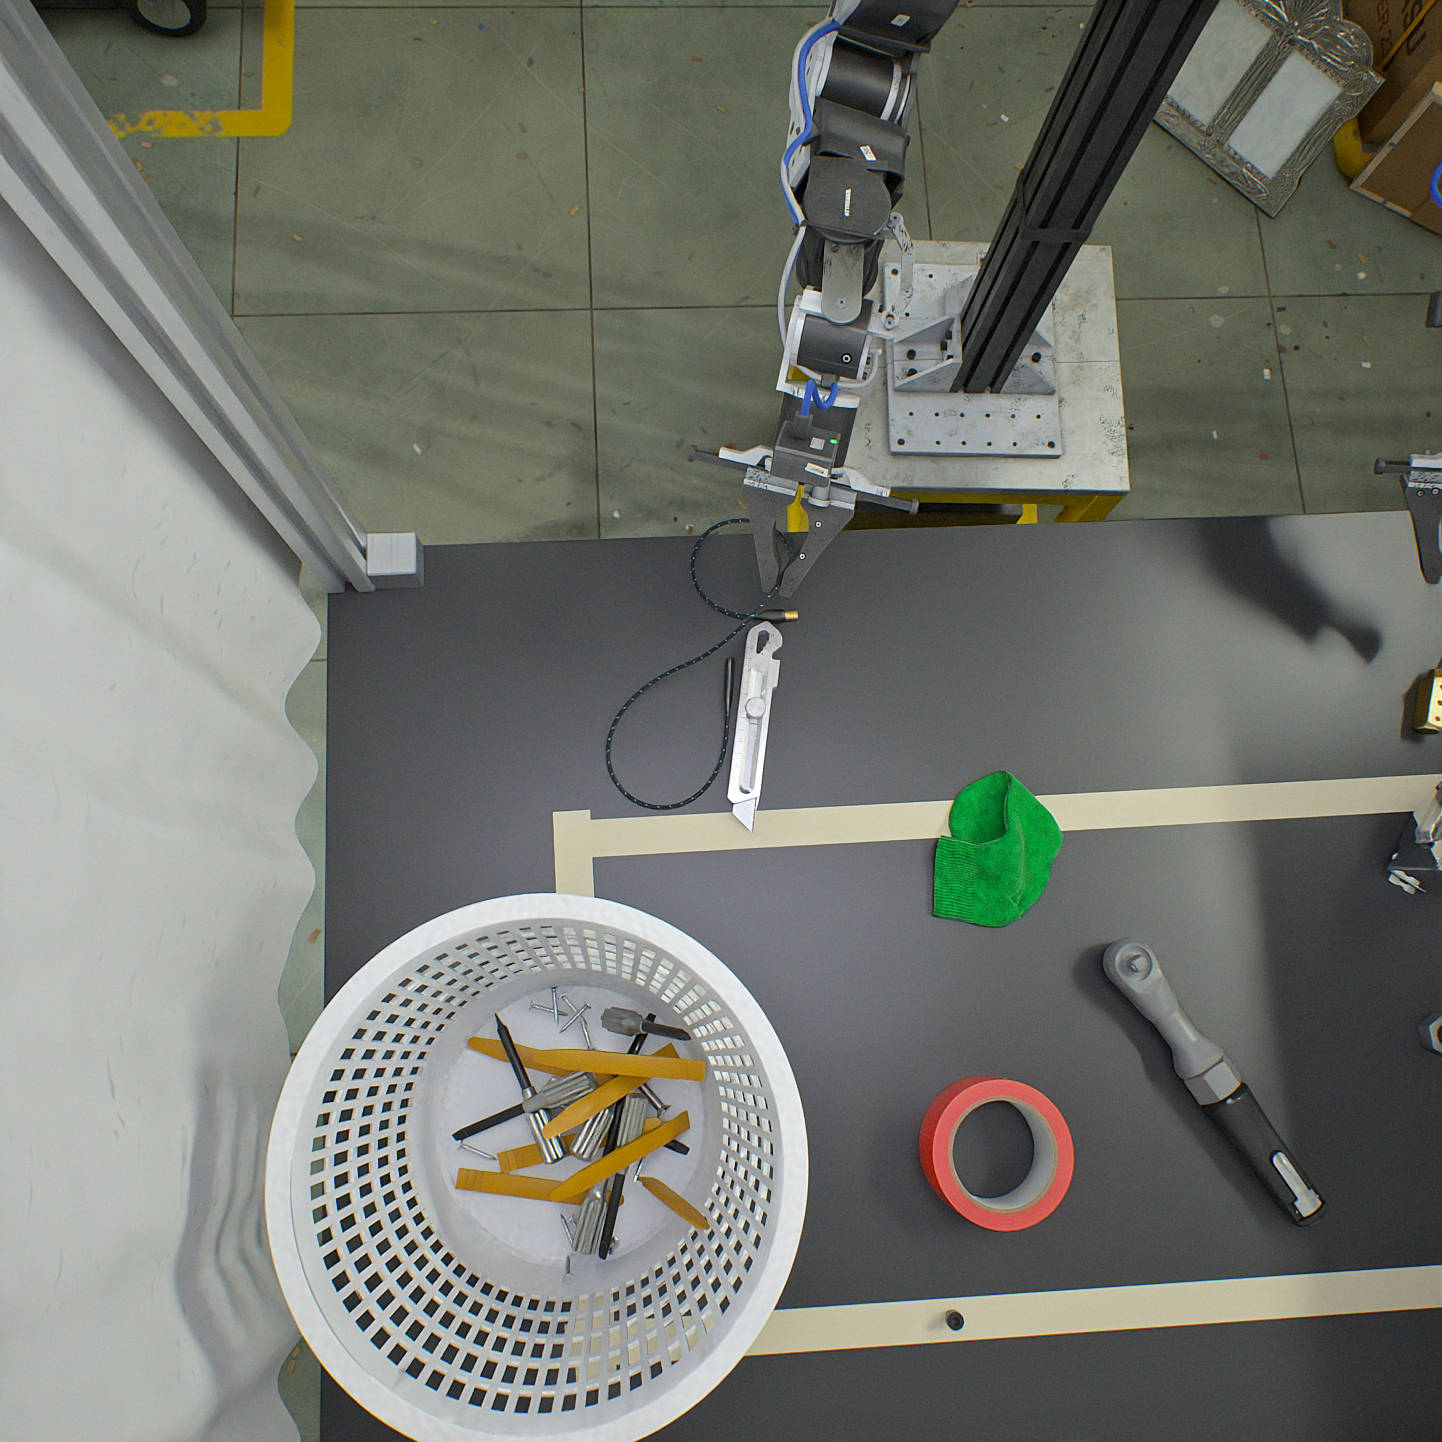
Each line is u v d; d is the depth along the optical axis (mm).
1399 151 1975
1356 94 1854
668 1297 794
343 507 925
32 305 585
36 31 470
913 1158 954
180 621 775
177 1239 702
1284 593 1071
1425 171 1983
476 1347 750
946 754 1023
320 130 1996
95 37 2008
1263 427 1981
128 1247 628
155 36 2014
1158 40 904
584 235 1983
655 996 911
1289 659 1058
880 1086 964
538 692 1014
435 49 2039
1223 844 1021
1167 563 1070
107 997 656
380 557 994
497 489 1884
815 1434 909
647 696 1019
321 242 1954
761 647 1034
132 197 559
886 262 1471
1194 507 1944
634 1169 937
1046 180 1066
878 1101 962
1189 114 2040
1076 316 1470
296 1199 677
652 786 1004
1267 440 1976
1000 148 2061
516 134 2015
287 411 787
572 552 1042
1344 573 1078
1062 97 1030
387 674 1010
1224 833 1023
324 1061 691
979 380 1401
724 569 1046
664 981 821
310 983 1716
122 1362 623
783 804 1007
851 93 927
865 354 875
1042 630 1051
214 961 807
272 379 1901
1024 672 1042
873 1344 924
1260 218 2062
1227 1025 990
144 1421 620
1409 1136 979
